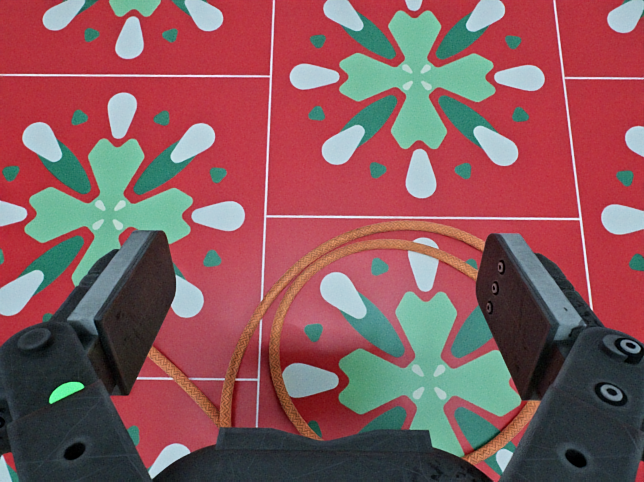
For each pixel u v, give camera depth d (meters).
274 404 0.275
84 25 0.336
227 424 0.261
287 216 0.301
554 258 0.294
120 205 0.304
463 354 0.281
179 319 0.287
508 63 0.326
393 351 0.281
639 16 0.334
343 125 0.316
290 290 0.284
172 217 0.302
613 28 0.331
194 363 0.281
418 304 0.288
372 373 0.279
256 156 0.311
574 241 0.296
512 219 0.300
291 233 0.299
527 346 0.091
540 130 0.314
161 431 0.272
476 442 0.269
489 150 0.311
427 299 0.288
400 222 0.293
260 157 0.311
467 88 0.322
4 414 0.074
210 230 0.300
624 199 0.302
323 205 0.303
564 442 0.055
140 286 0.100
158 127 0.317
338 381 0.278
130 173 0.309
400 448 0.061
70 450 0.054
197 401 0.270
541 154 0.310
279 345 0.279
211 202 0.304
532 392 0.092
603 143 0.311
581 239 0.296
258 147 0.313
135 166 0.310
